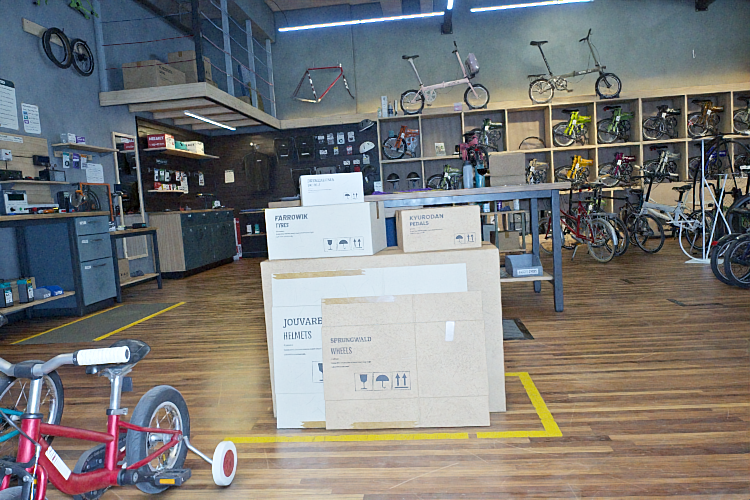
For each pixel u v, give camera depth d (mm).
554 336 3009
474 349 1938
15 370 1110
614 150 8475
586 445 1713
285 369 2022
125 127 6469
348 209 2037
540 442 1757
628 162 8308
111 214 5614
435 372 1946
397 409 1948
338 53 8692
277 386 2021
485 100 8268
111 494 1602
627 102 8349
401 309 1981
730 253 3889
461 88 8630
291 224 2089
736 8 8105
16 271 4625
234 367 2832
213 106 7014
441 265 1986
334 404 1975
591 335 2976
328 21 8658
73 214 4548
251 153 8792
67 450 1931
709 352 2538
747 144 8133
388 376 1963
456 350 1945
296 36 8732
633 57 8324
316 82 8772
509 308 3812
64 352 3391
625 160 8310
